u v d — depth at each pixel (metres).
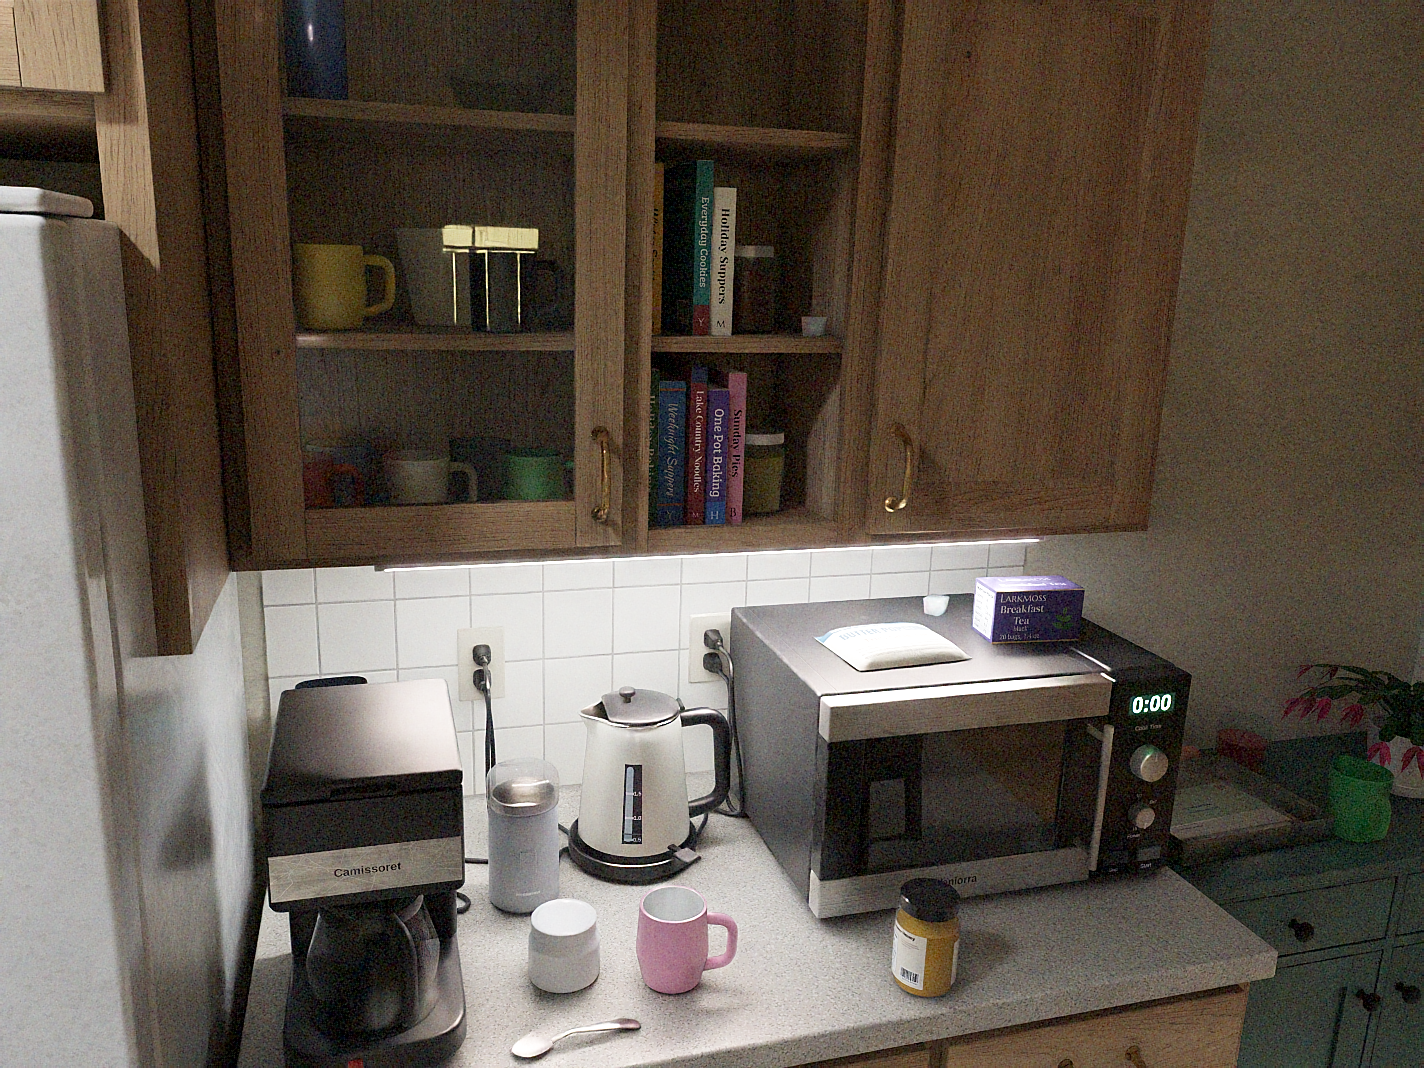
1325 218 1.911
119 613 0.845
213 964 1.203
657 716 1.465
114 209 0.889
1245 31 1.783
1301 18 1.806
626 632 1.719
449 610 1.632
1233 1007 1.398
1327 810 1.791
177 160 1.009
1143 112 1.412
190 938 1.077
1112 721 1.442
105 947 0.815
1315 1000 1.763
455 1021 1.145
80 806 0.787
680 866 1.506
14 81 0.834
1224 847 1.688
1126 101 1.396
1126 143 1.411
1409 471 2.098
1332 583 2.110
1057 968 1.328
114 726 0.816
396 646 1.623
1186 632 2.039
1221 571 2.028
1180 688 1.460
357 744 1.109
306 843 1.035
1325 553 2.088
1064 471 1.504
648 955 1.246
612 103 1.221
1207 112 1.798
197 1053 1.090
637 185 1.269
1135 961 1.346
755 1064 1.189
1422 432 2.084
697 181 1.338
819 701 1.352
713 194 1.352
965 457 1.452
